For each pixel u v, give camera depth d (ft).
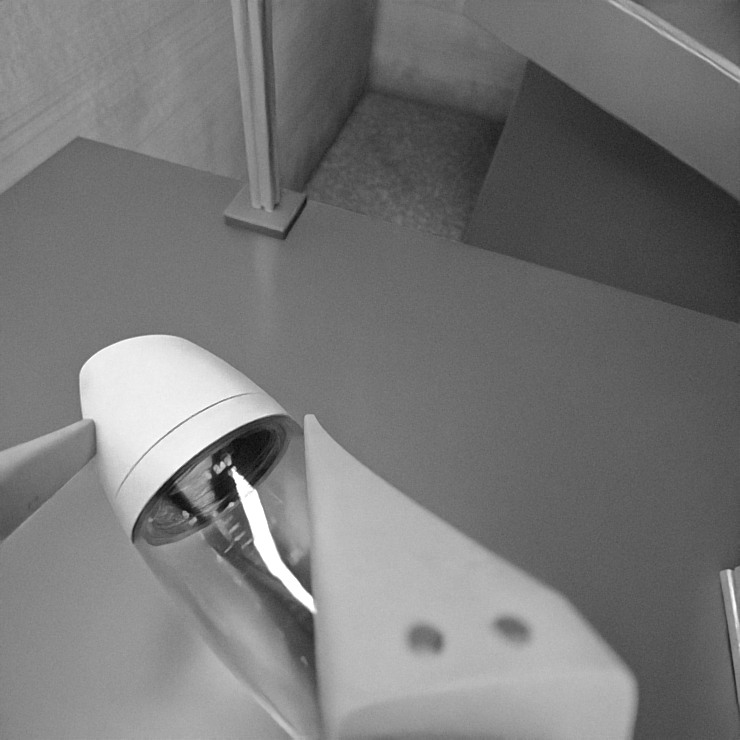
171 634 0.760
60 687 0.702
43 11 1.672
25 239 1.227
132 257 1.235
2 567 0.785
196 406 0.482
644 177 2.984
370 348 1.153
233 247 1.302
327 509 0.277
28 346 1.040
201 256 1.267
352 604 0.187
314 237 1.366
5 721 0.670
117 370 0.517
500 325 1.252
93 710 0.692
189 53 2.593
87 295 1.143
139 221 1.318
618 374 1.203
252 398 0.523
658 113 2.296
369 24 6.173
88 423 0.483
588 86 2.418
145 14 2.177
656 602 0.882
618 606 0.870
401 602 0.186
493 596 0.191
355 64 6.071
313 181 5.585
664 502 1.006
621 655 0.822
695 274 3.146
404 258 1.360
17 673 0.705
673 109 2.247
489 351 1.194
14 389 0.976
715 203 2.820
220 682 0.731
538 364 1.189
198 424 0.468
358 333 1.176
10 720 0.672
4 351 1.025
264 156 1.208
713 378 1.236
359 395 1.071
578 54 2.359
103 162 1.455
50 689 0.699
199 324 1.133
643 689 0.795
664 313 1.362
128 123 2.283
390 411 1.057
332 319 1.193
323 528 0.257
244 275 1.245
